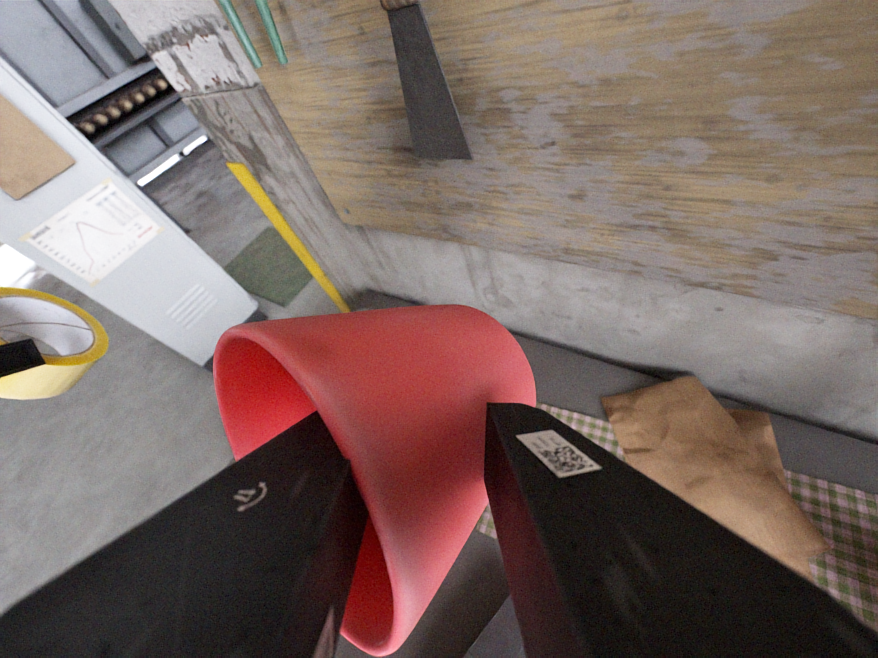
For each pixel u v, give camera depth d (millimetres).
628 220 282
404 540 72
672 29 182
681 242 274
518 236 359
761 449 353
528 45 222
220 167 3934
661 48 191
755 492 319
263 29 315
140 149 2761
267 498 58
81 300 2912
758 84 182
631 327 404
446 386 97
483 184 329
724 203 236
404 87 256
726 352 360
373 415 76
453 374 102
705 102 199
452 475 87
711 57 183
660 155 233
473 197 348
